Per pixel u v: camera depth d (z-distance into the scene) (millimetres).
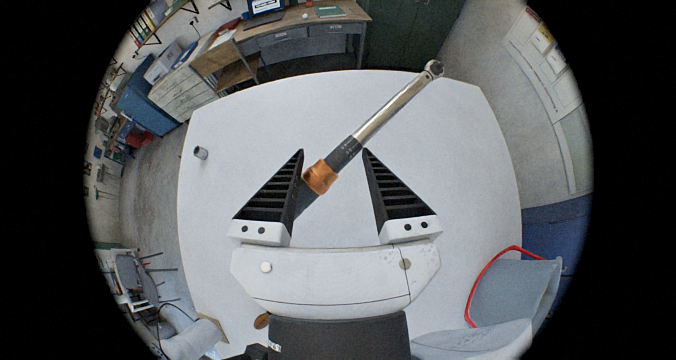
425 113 408
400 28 929
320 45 1456
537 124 418
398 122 397
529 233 364
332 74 438
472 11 485
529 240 353
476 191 352
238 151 374
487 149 388
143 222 1020
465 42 813
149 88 636
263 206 98
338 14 705
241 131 389
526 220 440
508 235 313
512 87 551
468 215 336
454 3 500
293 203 107
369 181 124
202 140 385
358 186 355
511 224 322
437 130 395
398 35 1011
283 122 394
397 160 371
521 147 624
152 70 483
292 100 412
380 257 65
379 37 1050
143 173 1208
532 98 394
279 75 1501
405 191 105
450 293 283
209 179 355
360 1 812
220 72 1077
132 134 1026
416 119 401
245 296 282
